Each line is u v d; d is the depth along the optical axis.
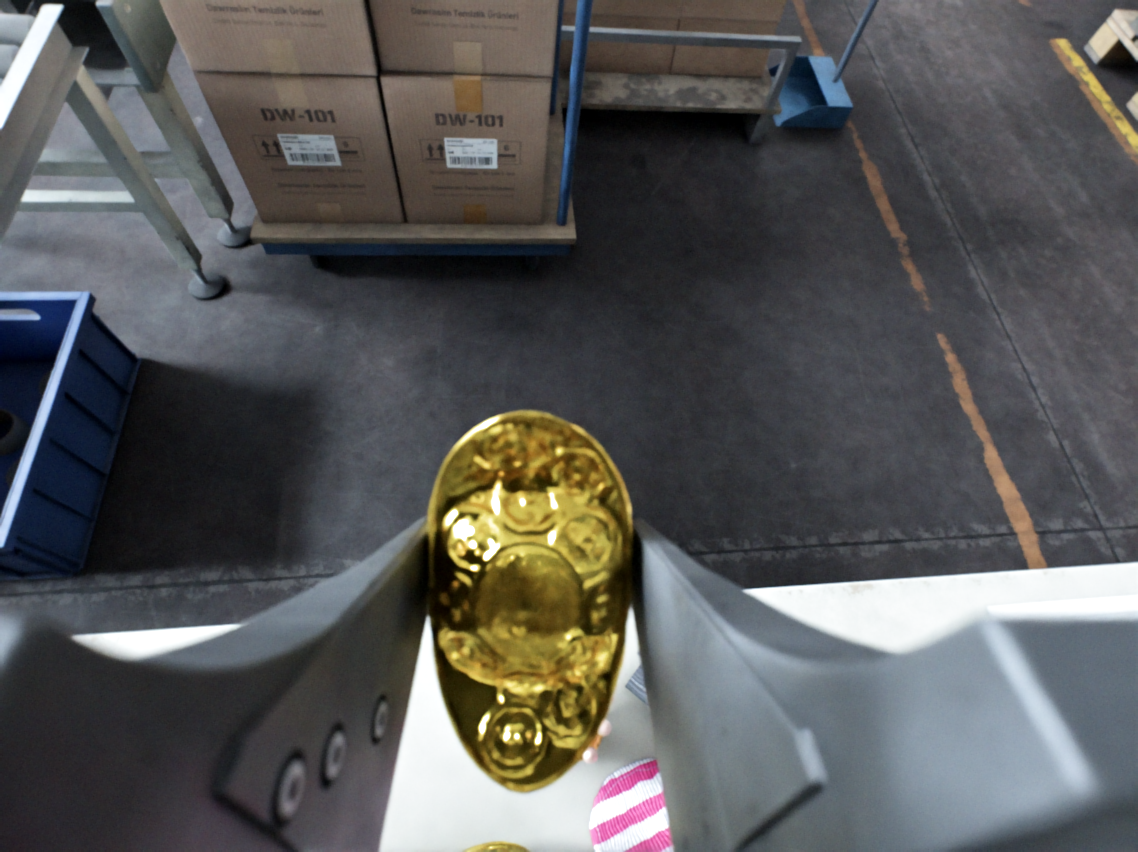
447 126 1.172
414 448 1.348
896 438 1.478
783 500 1.375
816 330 1.608
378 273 1.558
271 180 1.248
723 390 1.495
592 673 0.138
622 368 1.496
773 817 0.067
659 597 0.116
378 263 1.573
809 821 0.061
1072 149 2.072
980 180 1.952
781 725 0.064
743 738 0.075
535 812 0.334
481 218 1.384
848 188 1.875
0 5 1.045
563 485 0.127
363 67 1.055
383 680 0.105
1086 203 1.949
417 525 0.136
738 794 0.077
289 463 1.306
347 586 0.097
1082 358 1.650
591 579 0.127
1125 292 1.781
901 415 1.510
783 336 1.588
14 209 0.870
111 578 1.168
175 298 1.467
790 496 1.381
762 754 0.069
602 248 1.669
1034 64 2.290
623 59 1.808
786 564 1.307
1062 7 2.505
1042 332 1.680
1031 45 2.349
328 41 1.011
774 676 0.068
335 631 0.081
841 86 1.984
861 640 0.394
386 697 0.107
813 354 1.571
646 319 1.572
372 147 1.199
